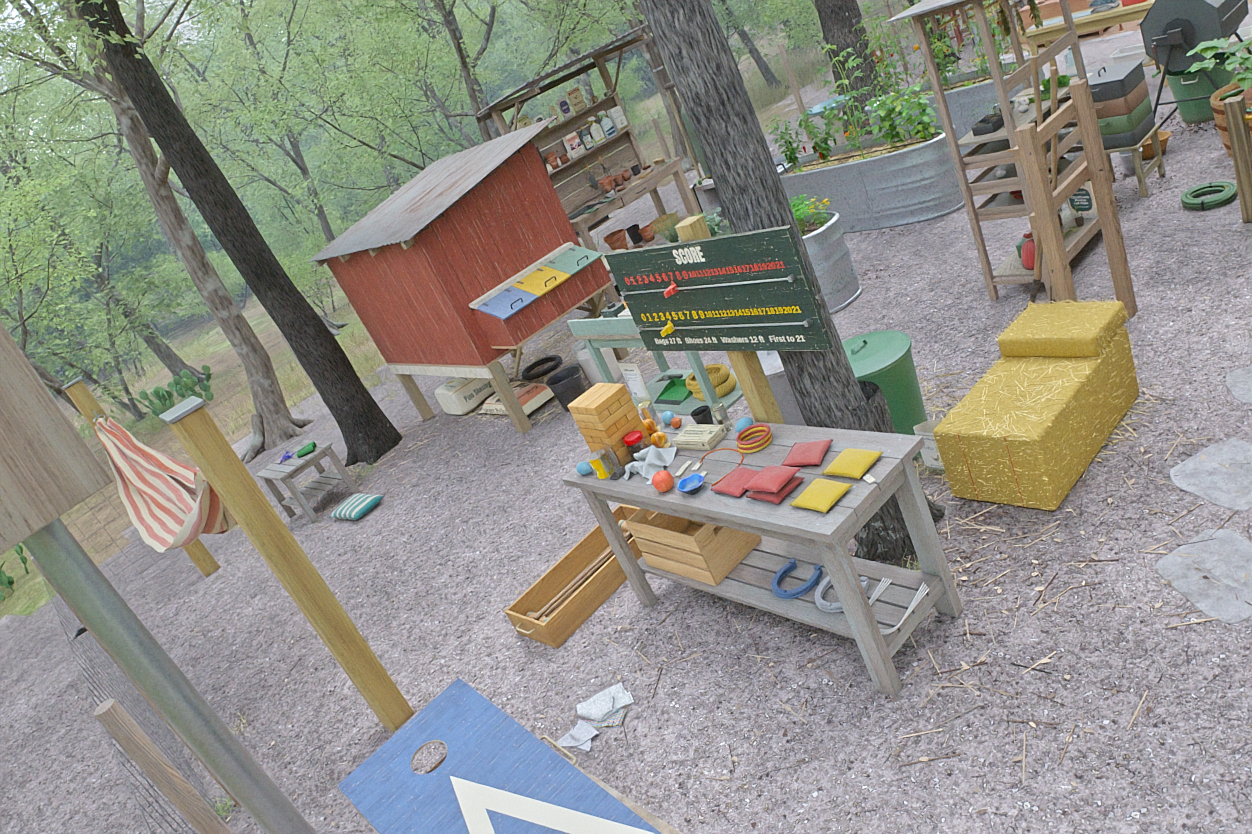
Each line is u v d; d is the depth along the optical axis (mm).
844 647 3374
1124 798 2396
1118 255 4417
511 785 3195
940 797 2661
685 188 9360
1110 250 4432
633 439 3640
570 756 3278
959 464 3738
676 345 3634
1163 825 2276
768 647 3548
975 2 4428
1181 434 3605
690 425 3686
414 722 3587
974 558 3500
